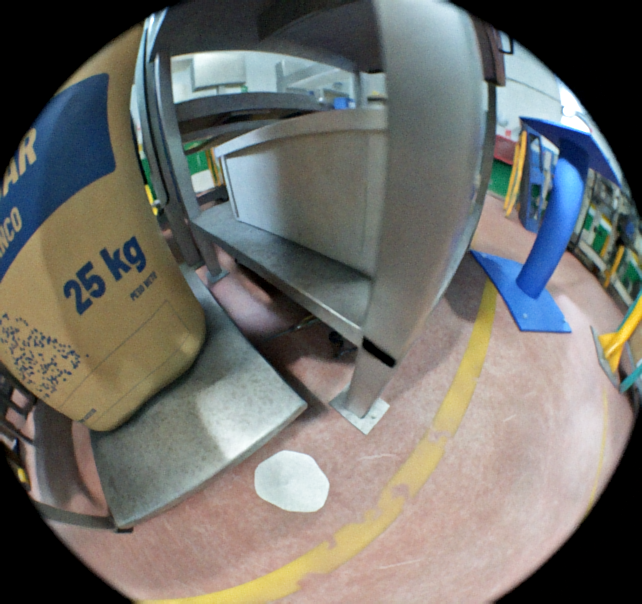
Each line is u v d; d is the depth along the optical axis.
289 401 0.258
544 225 0.302
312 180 0.181
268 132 0.165
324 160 0.154
